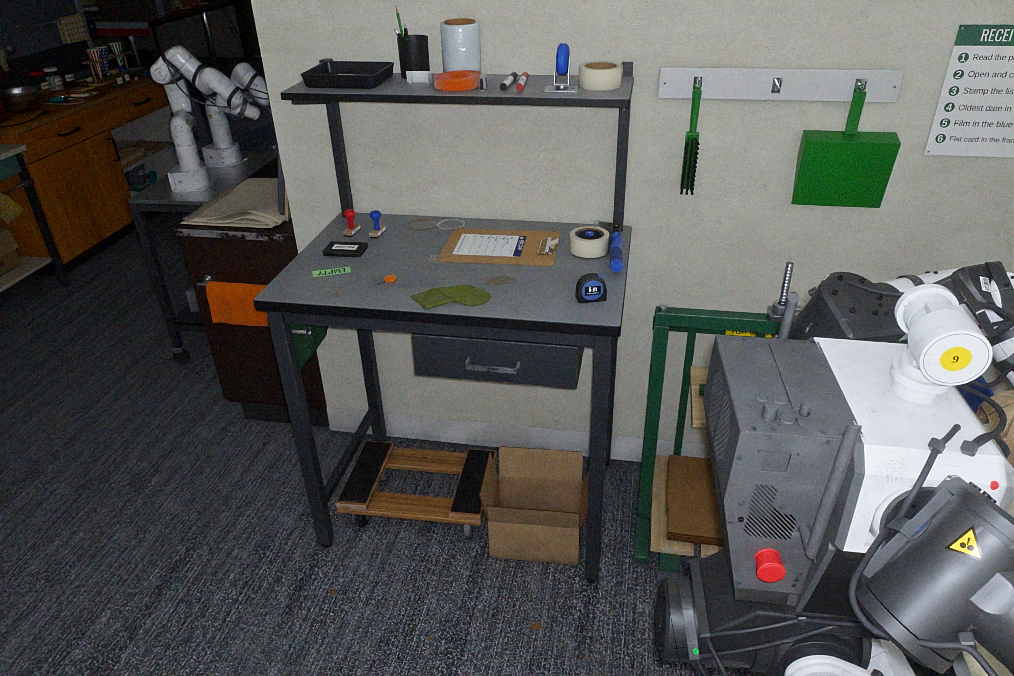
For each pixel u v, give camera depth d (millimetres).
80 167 4052
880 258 2112
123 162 4461
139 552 2337
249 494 2551
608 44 1953
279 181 2453
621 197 2108
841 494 781
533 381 1859
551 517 2129
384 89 1870
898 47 1831
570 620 2080
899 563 675
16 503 2543
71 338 3495
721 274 2228
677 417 2527
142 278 4030
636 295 2317
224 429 2867
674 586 1058
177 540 2377
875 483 747
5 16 4068
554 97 1755
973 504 644
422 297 1837
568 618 2085
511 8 1951
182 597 2182
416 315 1786
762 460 787
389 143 2210
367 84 1869
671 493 2316
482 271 1959
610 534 2352
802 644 992
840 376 857
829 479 747
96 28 6125
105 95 4205
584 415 2597
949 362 749
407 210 2313
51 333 3540
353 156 2253
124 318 3649
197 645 2041
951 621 636
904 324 838
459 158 2193
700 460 2445
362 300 1837
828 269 2158
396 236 2174
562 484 2358
